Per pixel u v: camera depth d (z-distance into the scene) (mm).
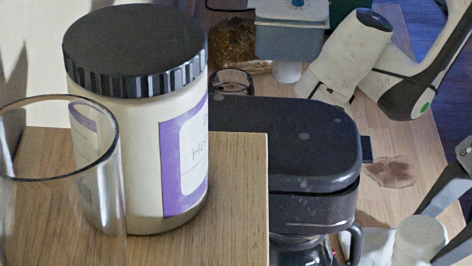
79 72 439
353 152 982
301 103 1065
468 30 1279
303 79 1294
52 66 695
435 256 797
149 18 479
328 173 948
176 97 448
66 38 457
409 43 1801
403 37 1822
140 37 460
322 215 974
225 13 1895
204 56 458
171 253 493
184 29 469
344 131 1017
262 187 546
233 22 1711
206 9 1909
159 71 432
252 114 1042
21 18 595
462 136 2961
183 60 441
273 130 1015
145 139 456
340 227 993
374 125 1544
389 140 1506
